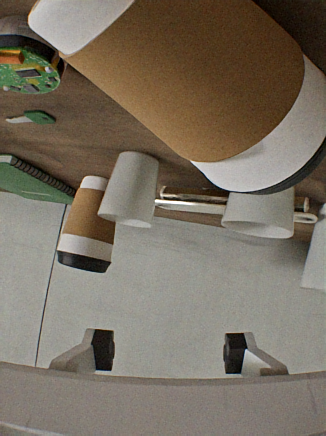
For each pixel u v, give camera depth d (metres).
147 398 0.131
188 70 0.089
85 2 0.073
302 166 0.120
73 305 0.629
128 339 0.602
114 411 0.123
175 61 0.087
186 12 0.079
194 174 0.350
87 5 0.074
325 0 0.100
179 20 0.080
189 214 0.547
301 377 0.141
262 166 0.119
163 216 0.607
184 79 0.091
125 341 0.602
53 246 0.657
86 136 0.300
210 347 0.577
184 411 0.125
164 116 0.104
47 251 0.657
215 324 0.583
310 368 0.541
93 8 0.074
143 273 0.619
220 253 0.604
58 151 0.356
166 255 0.618
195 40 0.084
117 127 0.270
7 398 0.122
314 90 0.110
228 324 0.580
